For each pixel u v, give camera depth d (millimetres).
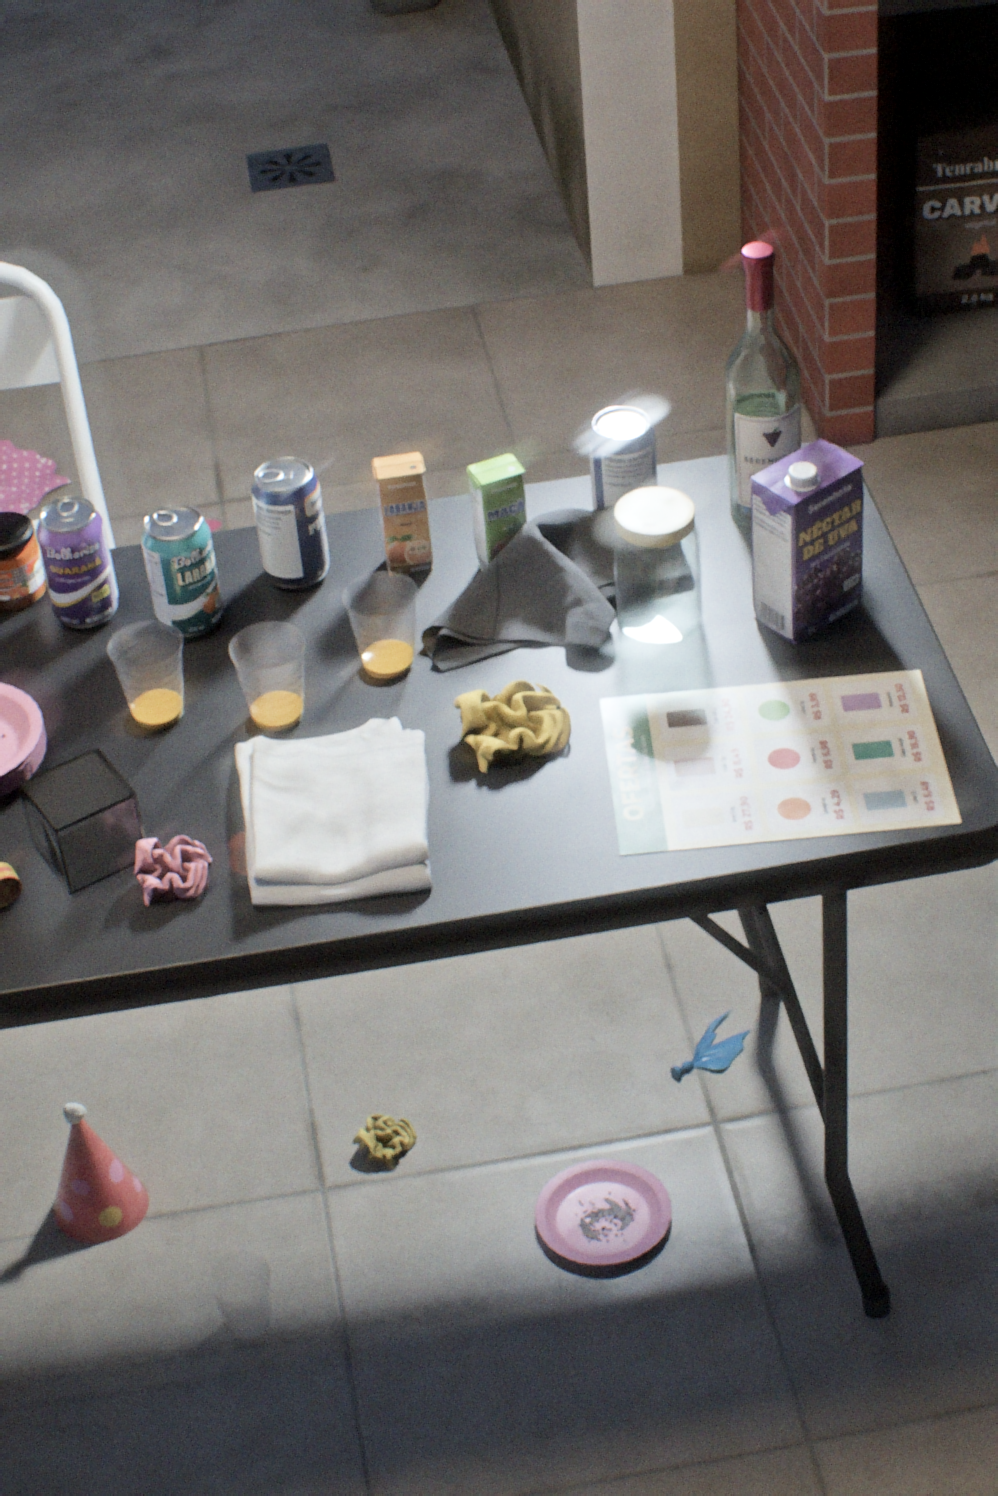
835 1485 2692
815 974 3255
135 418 4252
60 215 4771
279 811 2381
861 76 3708
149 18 5383
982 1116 3067
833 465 2508
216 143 4947
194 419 4241
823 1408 2767
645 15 4195
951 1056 3141
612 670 2553
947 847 2363
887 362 4147
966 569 3853
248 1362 2844
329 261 4594
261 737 2494
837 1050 2636
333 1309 2896
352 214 4714
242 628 2628
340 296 4504
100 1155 2950
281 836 2359
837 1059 2643
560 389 4255
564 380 4274
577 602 2580
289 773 2422
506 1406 2788
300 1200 3018
